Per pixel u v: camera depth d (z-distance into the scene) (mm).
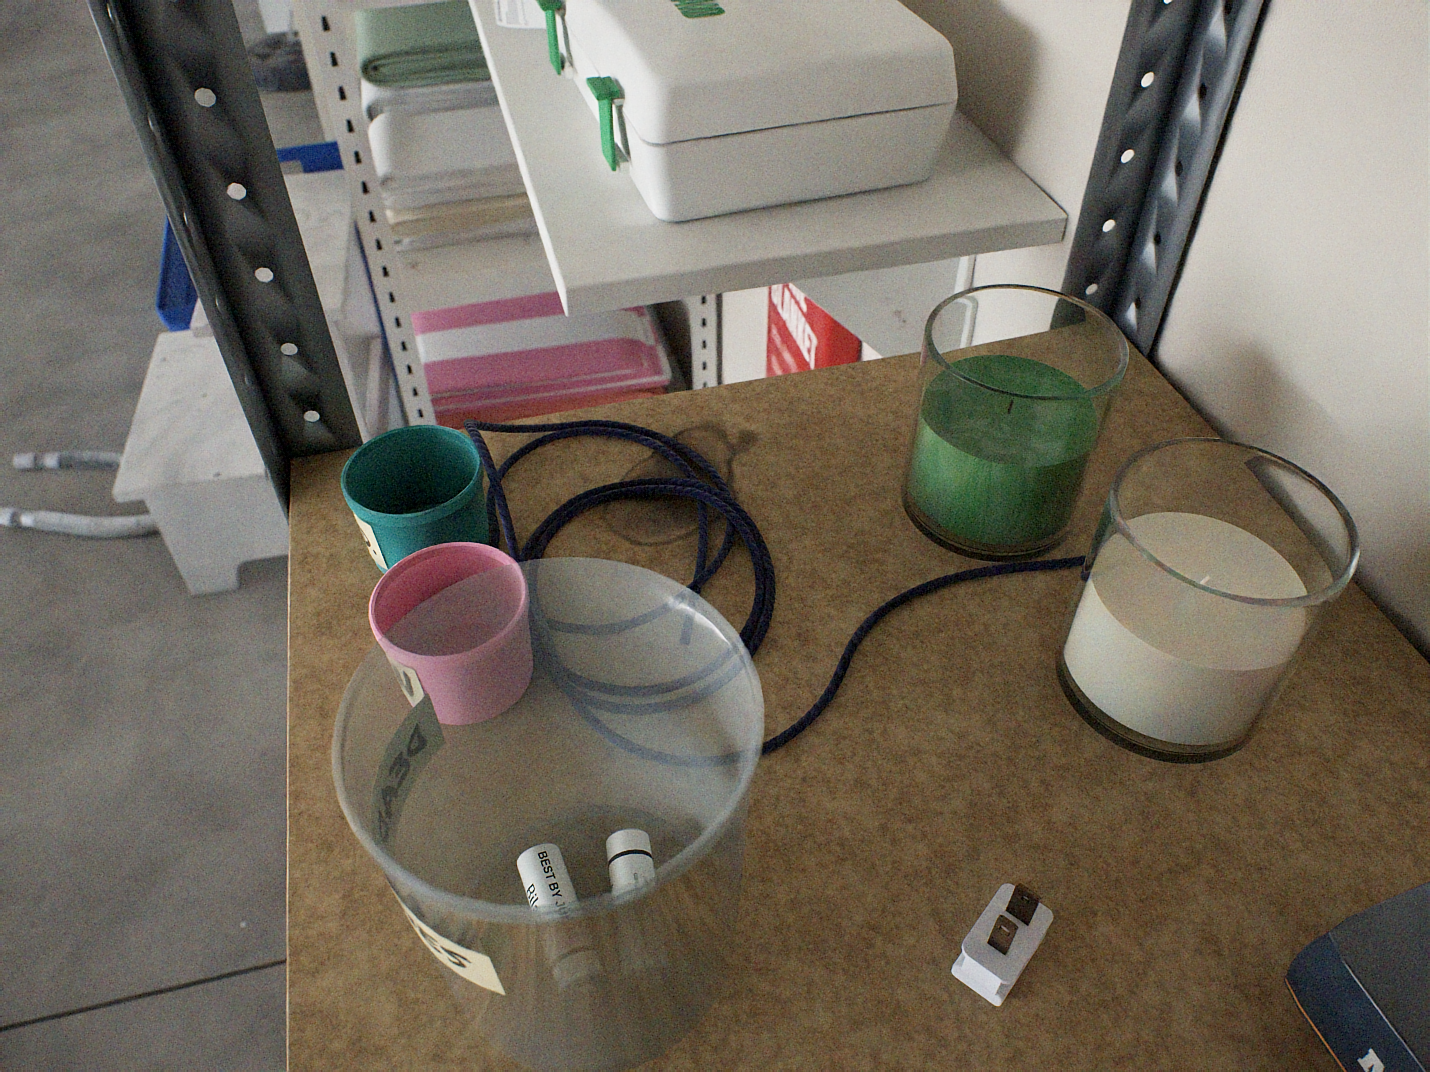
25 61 3268
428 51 1519
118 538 1778
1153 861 362
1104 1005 328
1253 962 337
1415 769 387
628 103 593
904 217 624
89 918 1307
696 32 603
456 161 1372
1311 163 443
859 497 491
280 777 1452
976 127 711
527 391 1632
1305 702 409
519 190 1418
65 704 1537
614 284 577
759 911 350
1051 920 329
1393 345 421
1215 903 351
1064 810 376
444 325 1715
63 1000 1235
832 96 588
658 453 513
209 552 1632
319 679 417
